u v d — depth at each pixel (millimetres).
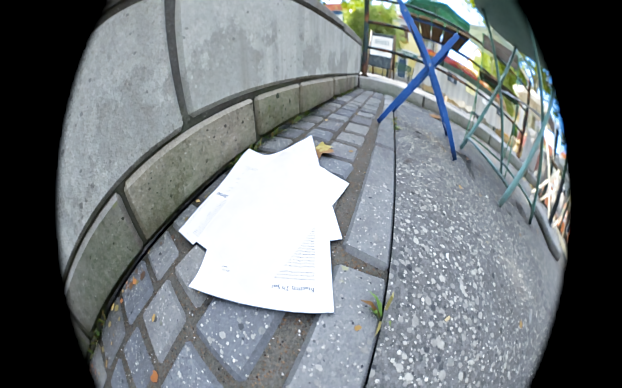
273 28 409
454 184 382
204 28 219
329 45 806
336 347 156
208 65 271
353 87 1523
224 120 366
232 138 408
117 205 137
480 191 367
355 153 476
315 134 564
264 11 348
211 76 290
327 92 942
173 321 148
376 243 252
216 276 206
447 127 472
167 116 219
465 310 150
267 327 169
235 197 327
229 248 240
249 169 404
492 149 963
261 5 327
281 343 164
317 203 317
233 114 388
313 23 596
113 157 116
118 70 73
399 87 1463
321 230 273
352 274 219
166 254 220
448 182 387
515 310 94
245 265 223
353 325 172
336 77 1052
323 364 143
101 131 74
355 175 401
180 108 251
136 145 165
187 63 220
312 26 597
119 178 138
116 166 126
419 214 295
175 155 260
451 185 377
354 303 190
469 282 178
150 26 100
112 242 125
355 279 213
